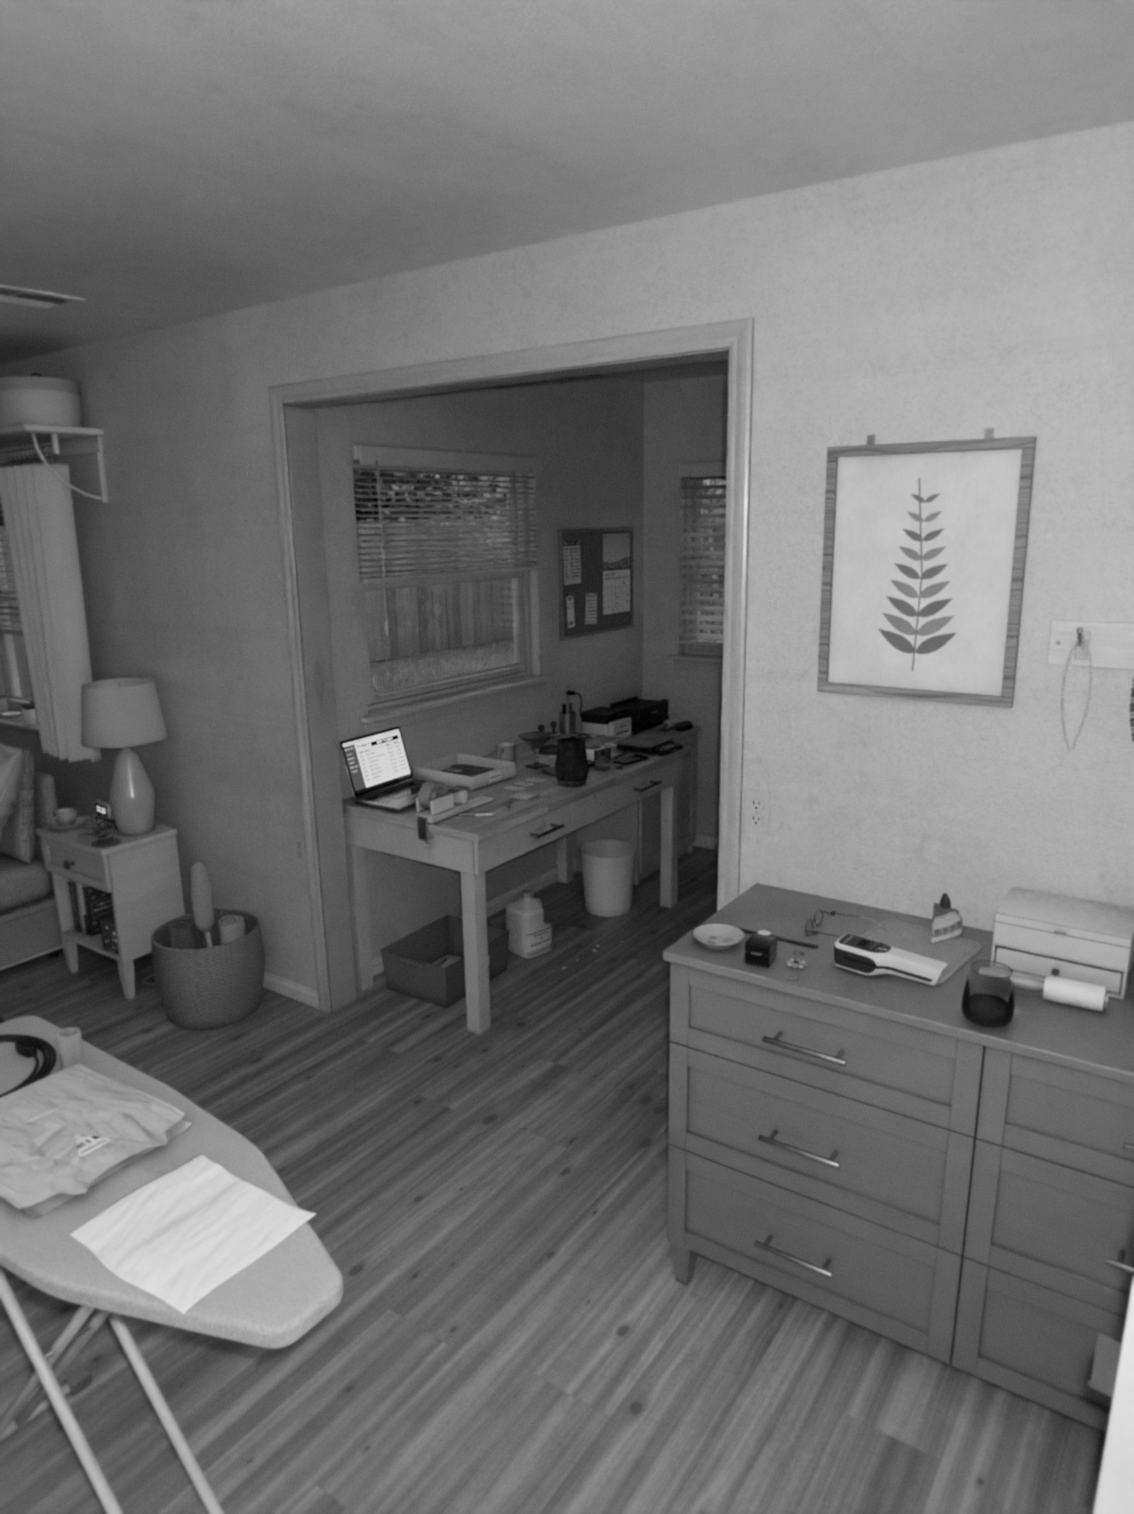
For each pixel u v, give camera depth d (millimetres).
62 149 1767
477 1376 2038
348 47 1416
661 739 4359
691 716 5231
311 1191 2624
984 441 1935
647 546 5176
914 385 2011
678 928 4295
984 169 1857
